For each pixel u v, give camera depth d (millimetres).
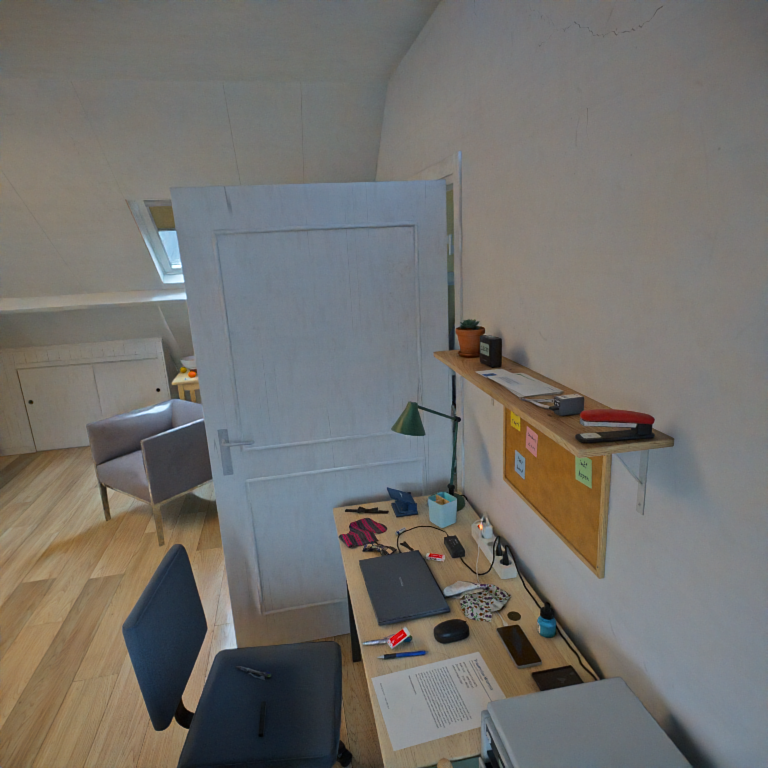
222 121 3194
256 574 2402
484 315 1968
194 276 2043
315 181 3721
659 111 1003
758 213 820
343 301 2181
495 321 1870
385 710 1284
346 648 2506
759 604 890
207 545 3440
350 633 2388
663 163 1005
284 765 1468
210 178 3560
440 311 2275
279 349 2178
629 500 1207
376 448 2374
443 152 2253
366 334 2235
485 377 1561
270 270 2093
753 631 908
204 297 2069
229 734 1541
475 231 1976
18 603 2975
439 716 1260
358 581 1772
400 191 2118
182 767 1468
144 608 1432
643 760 976
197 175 3523
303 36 2395
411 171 2794
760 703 911
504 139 1662
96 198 3571
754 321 844
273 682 1709
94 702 2291
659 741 1010
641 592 1199
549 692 1124
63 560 3366
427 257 2205
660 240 1030
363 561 1844
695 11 905
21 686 2402
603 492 1278
